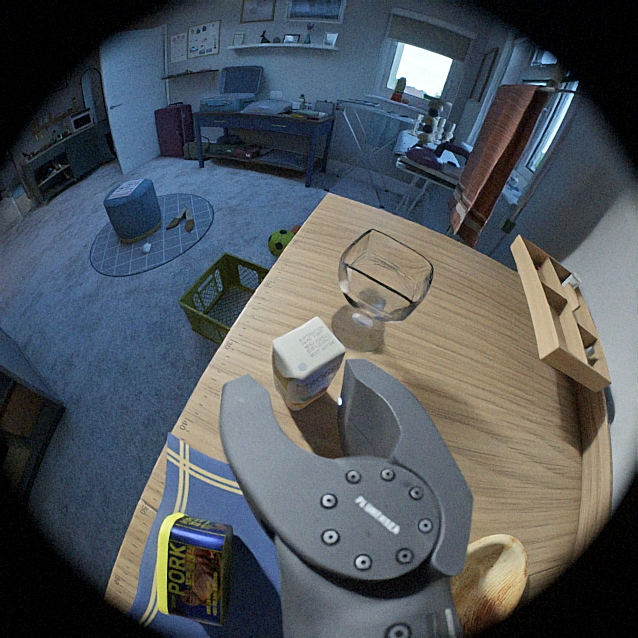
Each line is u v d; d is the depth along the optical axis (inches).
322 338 6.46
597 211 11.65
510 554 4.83
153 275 55.49
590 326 10.48
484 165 17.72
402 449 3.19
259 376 9.67
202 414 8.38
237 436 3.33
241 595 4.61
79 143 73.26
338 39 53.76
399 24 43.15
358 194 94.43
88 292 49.04
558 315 11.55
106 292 50.12
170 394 40.20
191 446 7.60
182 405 39.56
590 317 10.64
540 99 8.95
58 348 38.61
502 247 29.97
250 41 58.30
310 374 5.92
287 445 3.23
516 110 11.53
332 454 8.30
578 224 14.50
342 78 67.81
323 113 77.49
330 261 14.17
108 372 39.38
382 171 96.77
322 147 96.04
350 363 5.65
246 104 73.01
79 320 44.06
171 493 6.40
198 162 100.00
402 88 65.20
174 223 66.70
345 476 2.80
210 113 71.48
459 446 8.87
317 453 8.26
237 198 80.72
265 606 4.45
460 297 14.29
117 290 51.06
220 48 61.23
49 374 34.57
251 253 64.37
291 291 12.44
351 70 64.05
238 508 6.64
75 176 82.82
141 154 92.89
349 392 5.53
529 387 11.06
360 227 16.82
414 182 42.52
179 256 60.46
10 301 40.34
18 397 21.23
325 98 76.80
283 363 6.08
